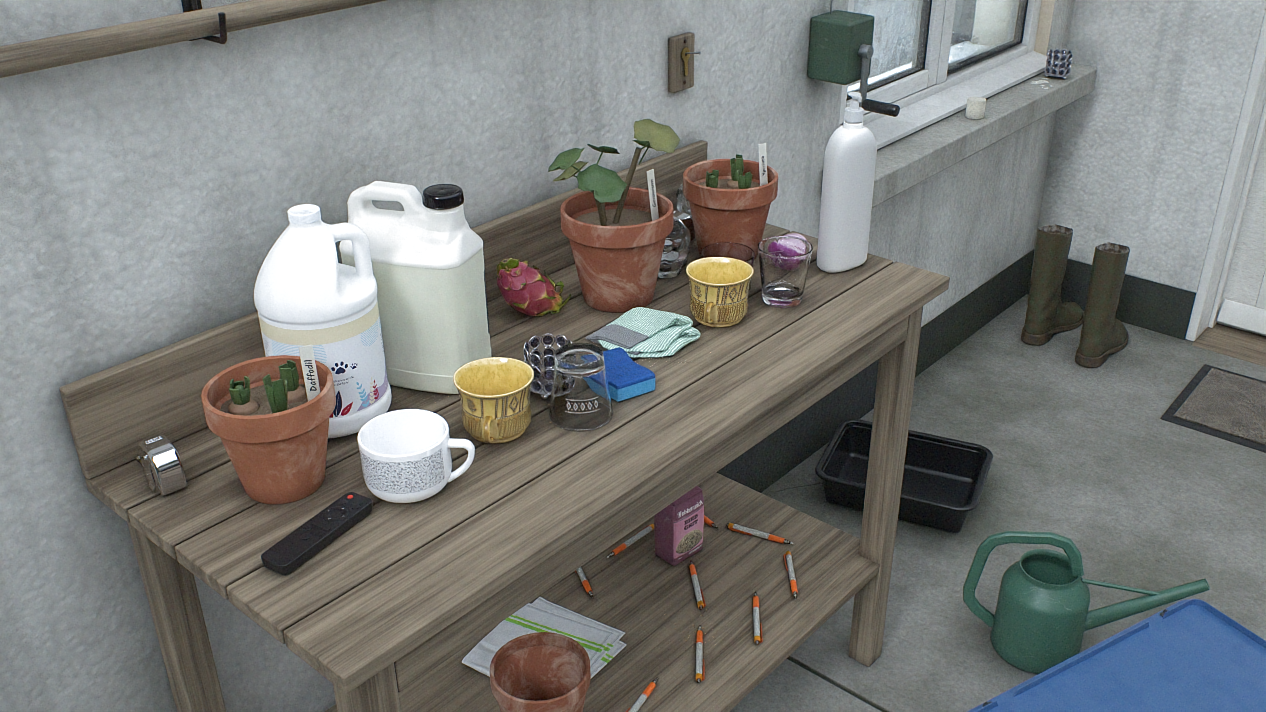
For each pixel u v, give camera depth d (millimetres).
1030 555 2362
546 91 1905
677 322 1766
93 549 1534
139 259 1457
